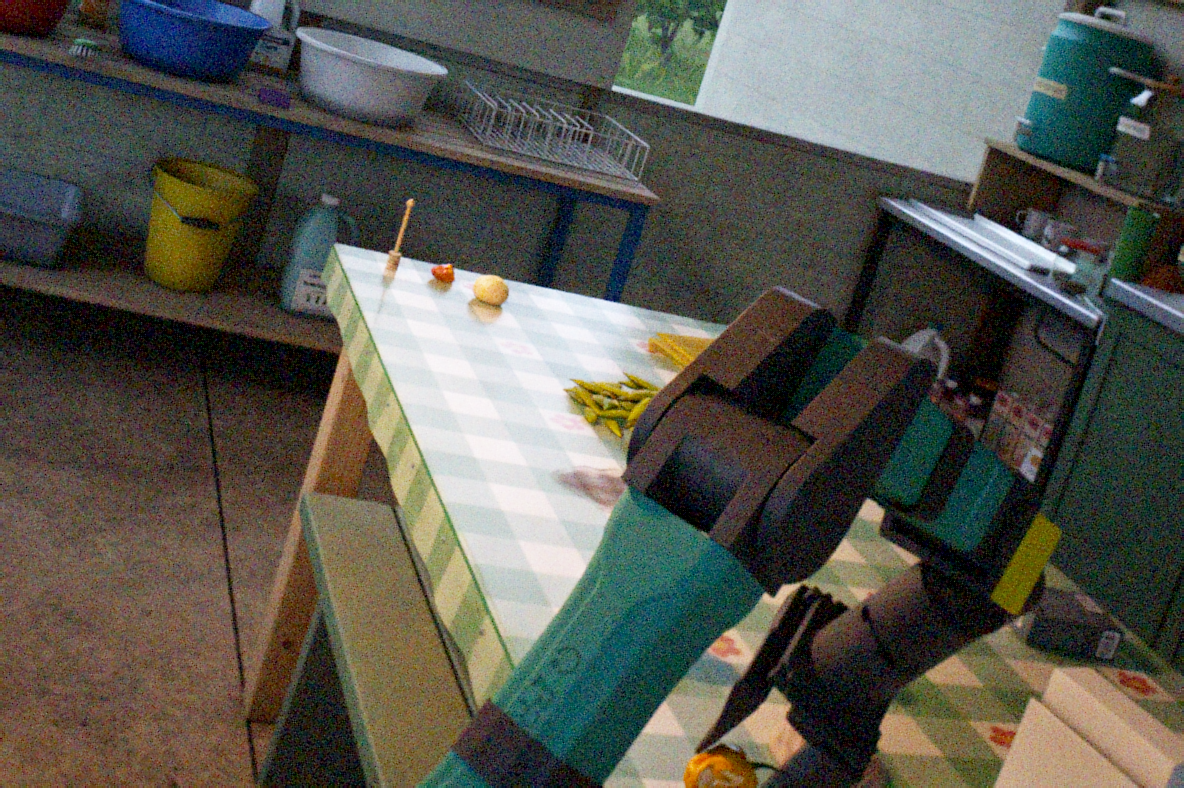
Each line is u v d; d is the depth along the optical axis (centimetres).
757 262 413.7
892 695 88.4
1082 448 309.1
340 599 174.1
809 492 60.9
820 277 419.7
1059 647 141.8
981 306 435.6
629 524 63.2
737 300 413.9
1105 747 102.5
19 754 188.8
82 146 361.3
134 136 364.2
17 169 358.0
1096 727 103.7
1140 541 285.0
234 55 321.2
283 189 375.9
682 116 400.5
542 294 224.6
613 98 394.6
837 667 85.4
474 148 337.2
